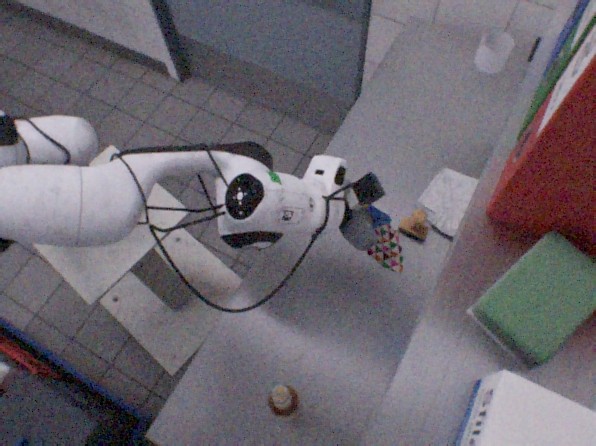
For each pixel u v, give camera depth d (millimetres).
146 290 1873
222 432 823
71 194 573
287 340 892
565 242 374
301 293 932
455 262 404
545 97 399
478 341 373
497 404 295
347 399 842
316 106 2063
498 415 292
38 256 1968
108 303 1853
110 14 2181
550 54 506
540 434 286
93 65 2447
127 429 1462
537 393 297
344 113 2002
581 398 351
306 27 1692
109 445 1377
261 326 905
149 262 1450
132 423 1509
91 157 920
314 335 895
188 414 838
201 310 1830
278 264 961
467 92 1145
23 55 2500
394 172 1050
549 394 296
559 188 349
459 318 382
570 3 541
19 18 2634
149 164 656
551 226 393
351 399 841
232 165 733
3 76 2437
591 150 304
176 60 2244
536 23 1180
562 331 343
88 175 598
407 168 1053
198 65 2272
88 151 903
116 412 1525
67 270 1157
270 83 2094
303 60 1852
